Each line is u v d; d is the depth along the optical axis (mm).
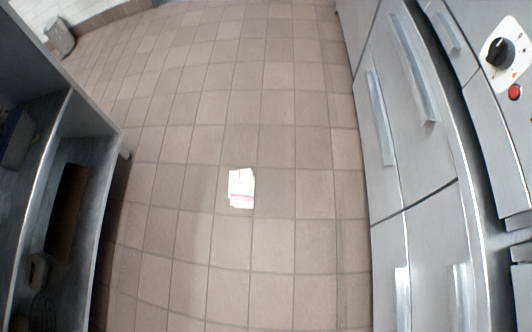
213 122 1059
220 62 1218
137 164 998
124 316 722
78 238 692
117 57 1374
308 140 994
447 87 326
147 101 1153
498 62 182
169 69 1238
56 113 514
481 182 251
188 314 738
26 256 635
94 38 1576
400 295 433
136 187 950
